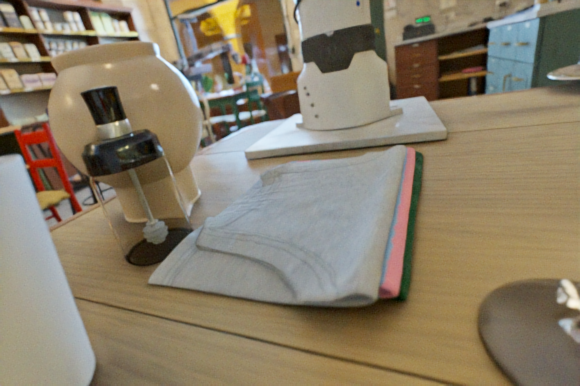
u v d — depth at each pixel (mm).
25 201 112
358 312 147
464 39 3706
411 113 473
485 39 3584
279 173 328
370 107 461
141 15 5066
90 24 4064
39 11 3522
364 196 235
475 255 168
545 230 176
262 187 311
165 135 272
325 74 454
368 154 328
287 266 176
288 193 272
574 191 207
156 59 284
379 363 121
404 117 456
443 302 142
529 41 1431
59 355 122
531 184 227
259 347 140
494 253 166
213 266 199
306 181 290
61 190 3543
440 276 158
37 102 3666
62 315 124
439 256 173
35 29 3452
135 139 205
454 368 113
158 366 141
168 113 270
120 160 199
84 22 4089
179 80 291
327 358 128
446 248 178
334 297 144
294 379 122
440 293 148
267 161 431
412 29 3536
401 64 3596
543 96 466
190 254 218
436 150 336
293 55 4614
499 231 183
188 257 215
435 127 372
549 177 232
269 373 127
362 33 429
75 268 248
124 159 200
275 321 153
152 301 187
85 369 136
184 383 130
